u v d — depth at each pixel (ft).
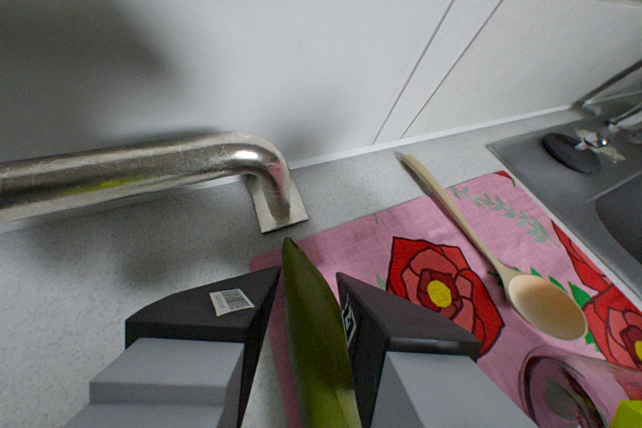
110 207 0.350
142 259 0.318
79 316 0.271
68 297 0.280
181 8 0.170
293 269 0.277
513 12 0.306
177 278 0.313
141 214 0.354
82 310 0.275
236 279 0.208
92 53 0.175
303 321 0.232
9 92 0.178
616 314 0.396
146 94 0.220
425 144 0.586
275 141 0.369
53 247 0.308
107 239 0.325
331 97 0.323
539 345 0.343
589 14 0.376
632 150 0.751
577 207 0.534
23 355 0.245
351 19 0.229
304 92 0.295
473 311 0.355
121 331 0.270
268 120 0.318
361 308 0.180
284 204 0.318
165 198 0.377
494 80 0.461
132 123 0.242
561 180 0.585
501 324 0.351
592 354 0.349
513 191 0.536
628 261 0.464
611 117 0.879
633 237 1.065
